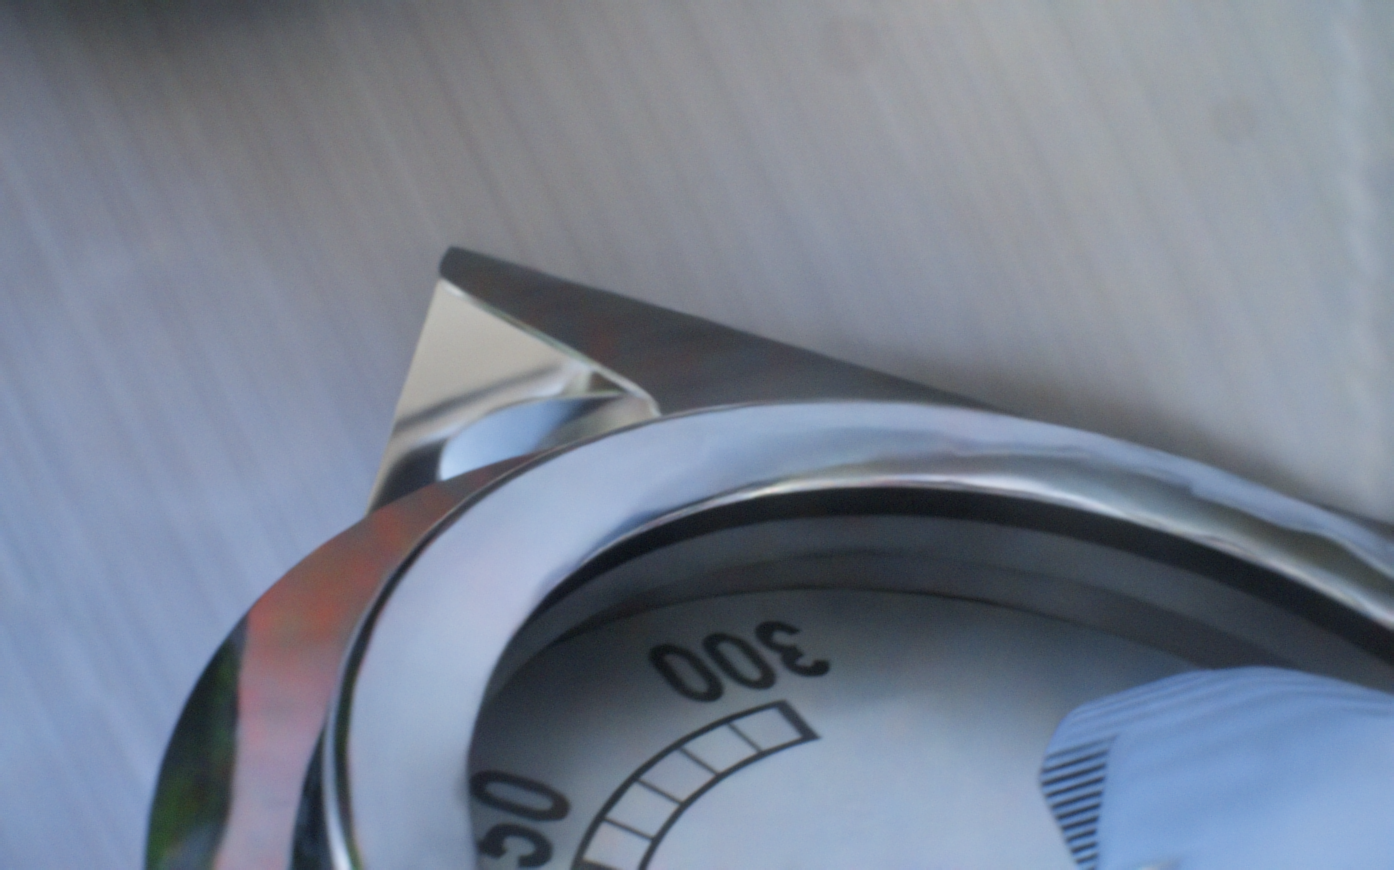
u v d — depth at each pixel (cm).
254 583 11.0
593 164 10.8
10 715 11.1
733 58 10.7
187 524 11.0
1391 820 5.2
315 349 10.9
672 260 10.8
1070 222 10.7
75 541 11.0
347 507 11.0
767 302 10.8
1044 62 10.6
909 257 10.8
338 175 10.8
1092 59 10.6
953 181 10.7
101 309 10.9
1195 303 10.7
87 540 11.0
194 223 10.9
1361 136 10.6
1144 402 10.8
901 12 10.6
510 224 10.8
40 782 11.2
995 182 10.7
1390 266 10.7
